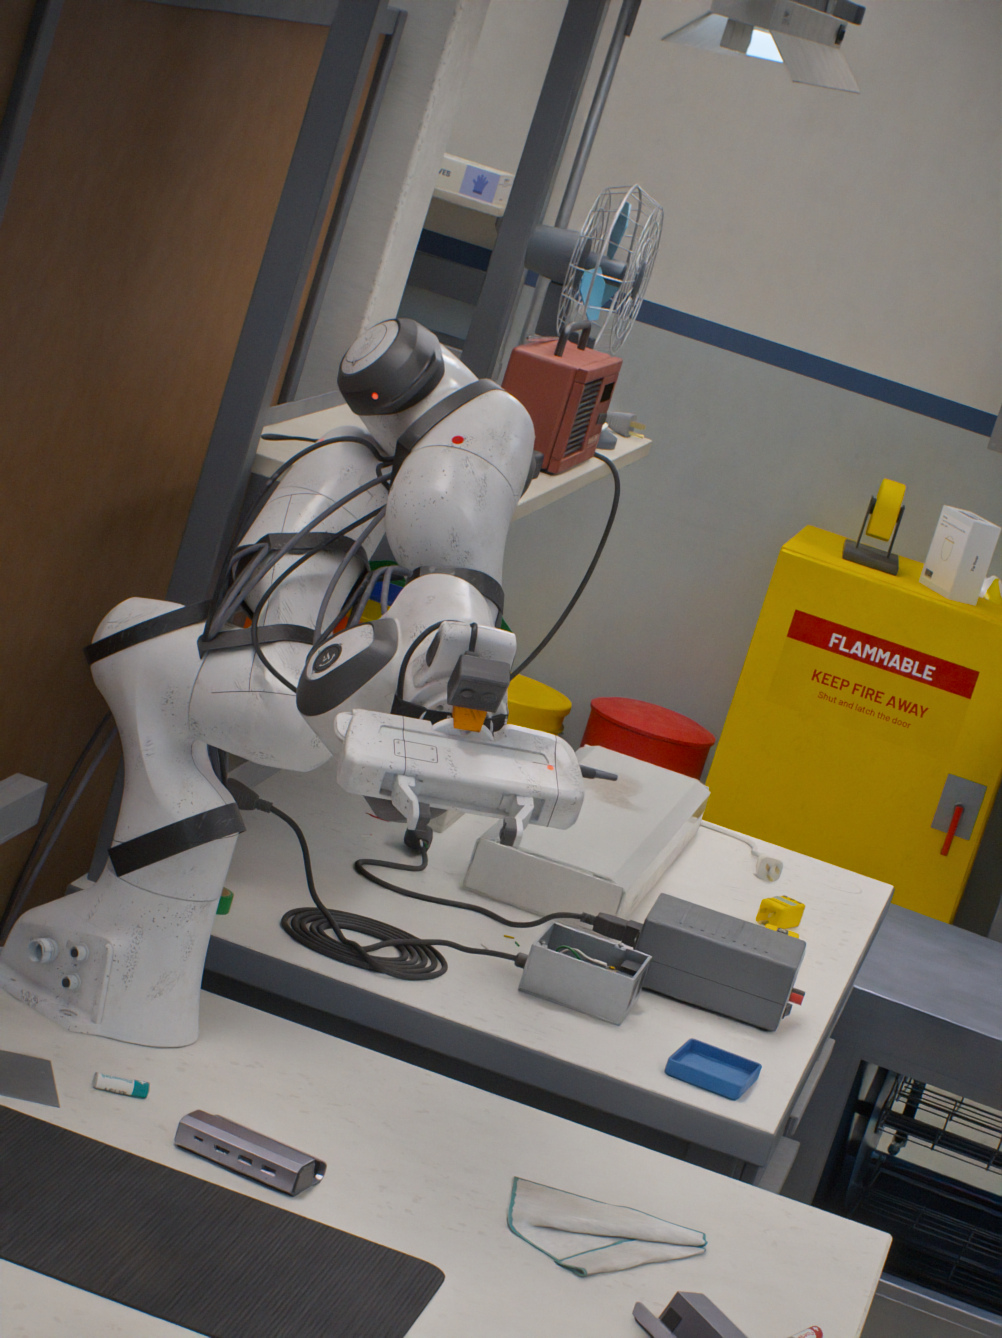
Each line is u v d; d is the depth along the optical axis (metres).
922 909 7.388
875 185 7.596
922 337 7.642
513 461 3.192
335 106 3.382
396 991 3.542
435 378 3.253
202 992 3.485
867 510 7.452
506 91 7.704
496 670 2.881
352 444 3.331
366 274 4.114
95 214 3.174
